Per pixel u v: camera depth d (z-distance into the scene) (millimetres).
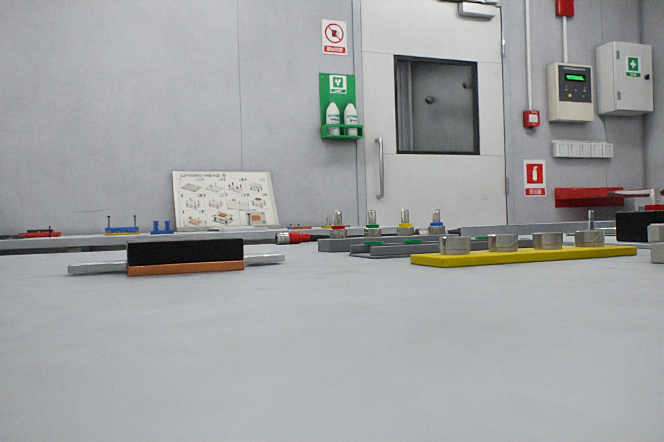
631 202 3633
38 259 546
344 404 88
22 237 1970
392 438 74
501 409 84
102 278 321
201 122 2666
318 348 128
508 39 3298
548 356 115
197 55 2664
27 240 1769
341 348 127
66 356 128
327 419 82
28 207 2401
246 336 144
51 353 131
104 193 2509
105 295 240
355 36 2949
